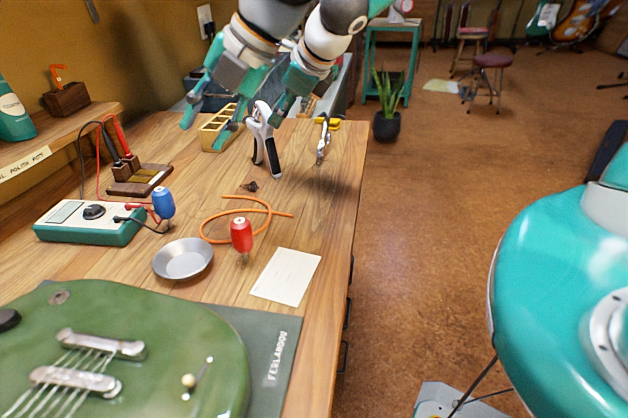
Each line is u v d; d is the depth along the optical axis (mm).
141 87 1105
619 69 4088
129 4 1020
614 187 519
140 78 1096
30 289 536
